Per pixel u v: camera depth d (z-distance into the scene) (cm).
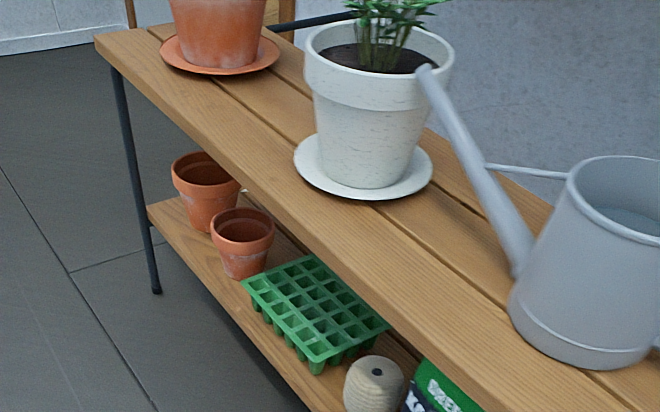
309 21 95.3
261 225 90.6
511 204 46.0
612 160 41.0
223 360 106.3
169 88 70.6
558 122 83.1
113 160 149.1
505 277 50.0
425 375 58.7
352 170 55.2
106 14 195.7
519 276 46.1
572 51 77.5
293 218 54.6
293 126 65.8
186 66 71.9
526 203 57.7
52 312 112.0
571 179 38.4
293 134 64.6
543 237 41.6
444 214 55.8
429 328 45.4
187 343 108.6
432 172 60.7
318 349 78.3
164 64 75.1
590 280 38.2
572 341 41.7
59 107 166.6
